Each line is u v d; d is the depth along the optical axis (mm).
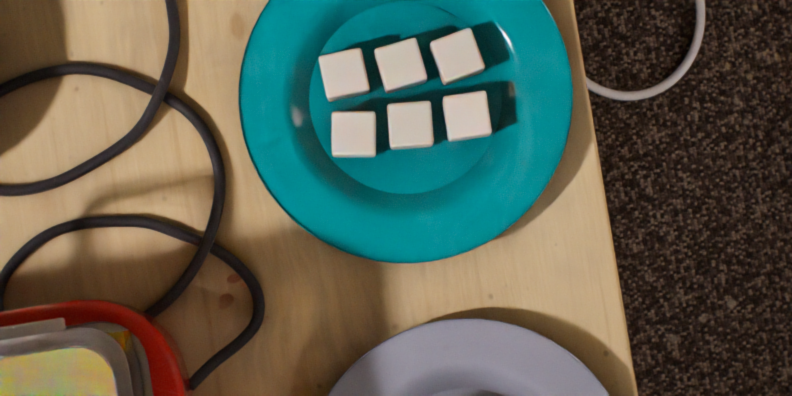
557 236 1335
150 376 1260
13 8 1342
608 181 2078
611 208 2077
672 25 2085
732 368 2069
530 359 1316
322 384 1331
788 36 2084
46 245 1335
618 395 1331
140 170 1338
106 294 1334
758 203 2077
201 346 1332
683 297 2073
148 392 1273
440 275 1334
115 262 1335
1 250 1335
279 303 1334
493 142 1332
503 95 1334
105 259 1335
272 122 1323
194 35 1341
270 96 1324
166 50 1341
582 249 1335
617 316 1333
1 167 1338
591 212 1336
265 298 1334
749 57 2083
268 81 1324
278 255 1335
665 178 2078
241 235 1336
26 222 1336
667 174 2078
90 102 1340
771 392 2068
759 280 2073
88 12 1342
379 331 1333
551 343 1315
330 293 1334
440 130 1334
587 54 2084
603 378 1331
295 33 1326
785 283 2073
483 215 1320
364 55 1336
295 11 1326
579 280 1334
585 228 1336
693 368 2069
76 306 1262
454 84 1335
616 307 1333
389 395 1316
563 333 1333
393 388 1316
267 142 1322
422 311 1333
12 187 1331
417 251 1318
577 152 1338
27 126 1339
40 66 1341
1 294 1328
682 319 2072
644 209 2077
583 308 1333
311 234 1318
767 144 2079
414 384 1318
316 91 1335
